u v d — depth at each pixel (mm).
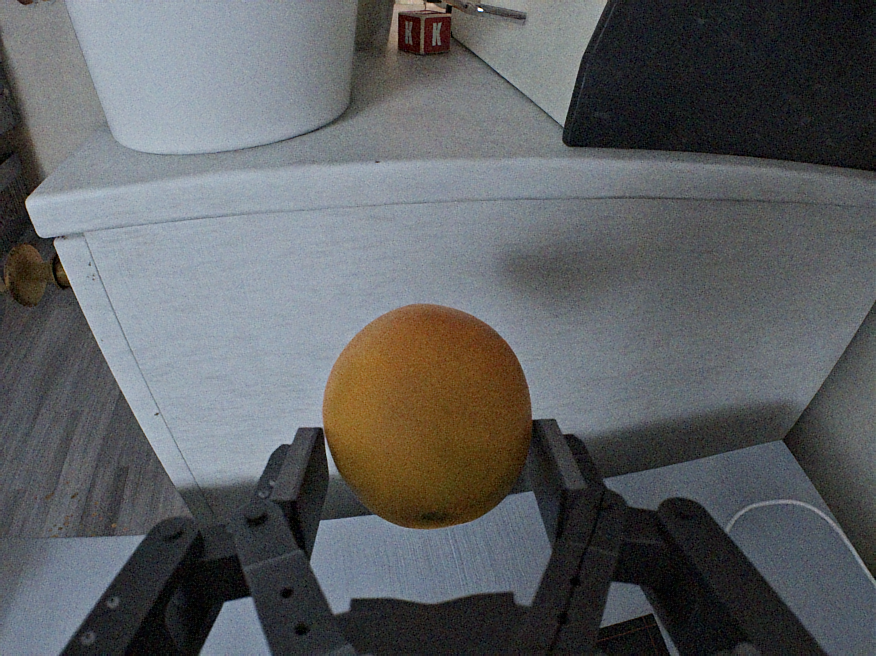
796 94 239
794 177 259
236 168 207
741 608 81
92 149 228
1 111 1561
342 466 136
